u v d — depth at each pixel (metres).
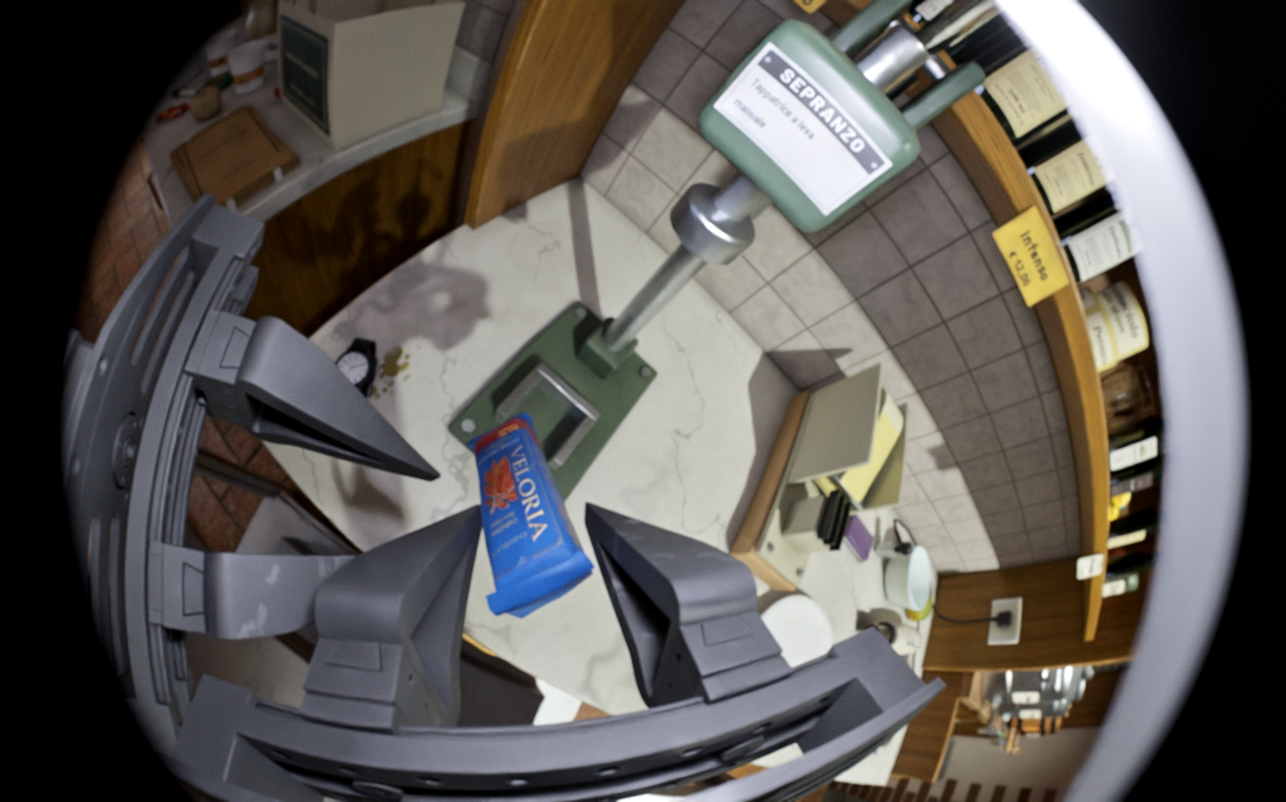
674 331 0.567
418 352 0.363
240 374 0.054
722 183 0.472
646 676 0.091
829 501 0.460
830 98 0.071
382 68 0.280
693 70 0.354
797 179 0.096
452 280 0.404
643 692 0.092
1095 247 0.136
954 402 0.517
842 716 0.061
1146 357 0.224
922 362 0.507
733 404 0.587
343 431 0.083
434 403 0.360
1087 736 0.530
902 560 0.668
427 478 0.120
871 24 0.099
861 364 0.578
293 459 0.262
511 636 0.333
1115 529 0.273
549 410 0.414
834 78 0.066
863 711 0.056
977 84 0.092
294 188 0.307
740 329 0.653
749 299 0.604
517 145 0.349
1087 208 0.132
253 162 0.239
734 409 0.584
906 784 1.163
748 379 0.623
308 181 0.323
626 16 0.251
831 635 0.533
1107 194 0.111
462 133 0.545
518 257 0.462
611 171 0.533
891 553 0.663
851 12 0.135
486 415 0.375
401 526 0.310
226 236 0.051
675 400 0.528
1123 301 0.176
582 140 0.458
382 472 0.313
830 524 0.430
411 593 0.060
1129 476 0.220
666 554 0.088
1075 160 0.110
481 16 0.349
